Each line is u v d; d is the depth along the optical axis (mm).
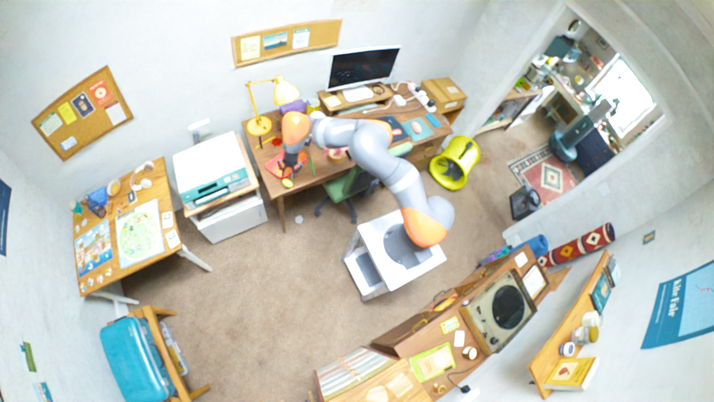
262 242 2009
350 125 1048
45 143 618
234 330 1676
